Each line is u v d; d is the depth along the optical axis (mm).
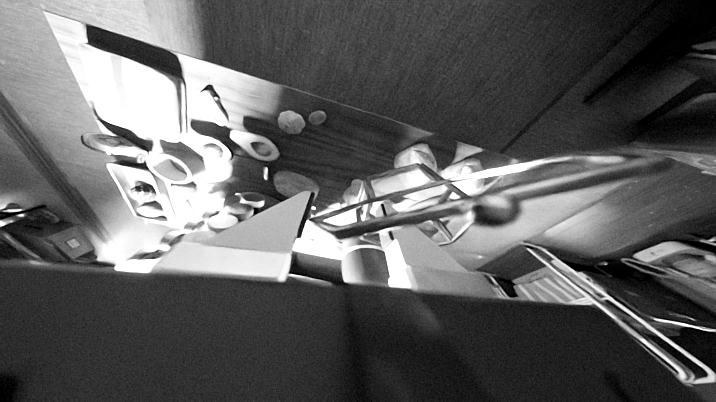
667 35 674
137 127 365
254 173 461
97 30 297
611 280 1380
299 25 735
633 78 786
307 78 849
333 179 464
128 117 352
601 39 714
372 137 386
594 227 1359
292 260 1714
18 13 756
